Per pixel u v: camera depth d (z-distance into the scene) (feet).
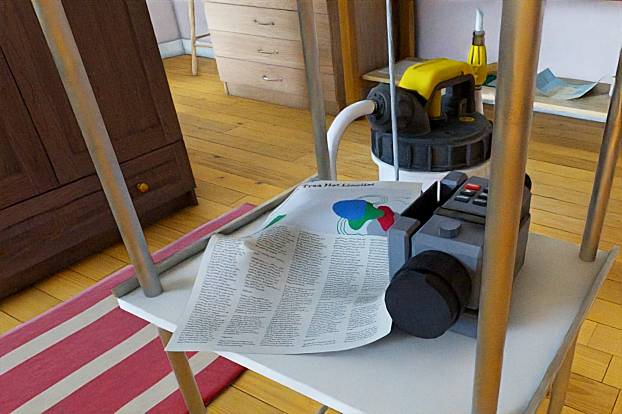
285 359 1.831
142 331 5.042
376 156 3.773
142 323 5.138
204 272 2.072
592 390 4.459
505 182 1.060
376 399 1.684
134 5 5.643
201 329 1.956
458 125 3.750
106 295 5.480
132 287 2.151
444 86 3.600
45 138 5.268
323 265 2.221
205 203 7.226
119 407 4.281
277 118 10.062
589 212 2.212
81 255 6.078
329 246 2.241
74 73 1.625
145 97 6.058
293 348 1.869
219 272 2.074
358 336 1.867
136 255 2.002
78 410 4.256
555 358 1.778
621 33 9.037
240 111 10.399
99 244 6.228
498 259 1.166
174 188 6.722
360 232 2.243
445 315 1.658
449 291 1.655
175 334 1.939
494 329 1.282
